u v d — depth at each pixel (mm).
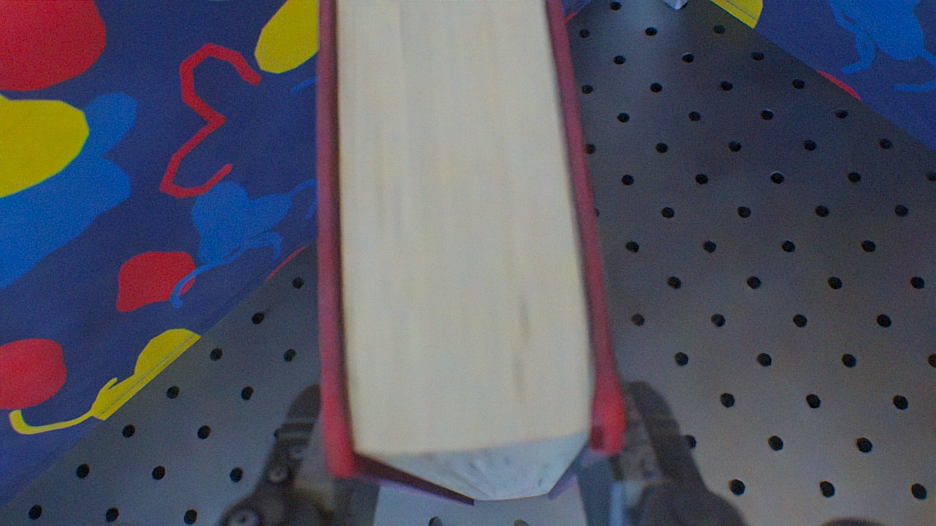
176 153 236
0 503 304
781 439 292
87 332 267
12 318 234
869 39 318
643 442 96
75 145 204
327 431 87
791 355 304
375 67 111
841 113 350
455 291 96
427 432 89
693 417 298
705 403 299
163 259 270
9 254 214
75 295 248
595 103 359
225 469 306
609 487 92
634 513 89
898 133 339
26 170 198
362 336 95
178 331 312
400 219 101
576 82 365
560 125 105
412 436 89
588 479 109
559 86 103
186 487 304
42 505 307
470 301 95
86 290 250
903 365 298
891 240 319
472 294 96
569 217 99
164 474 319
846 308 309
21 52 174
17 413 270
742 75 358
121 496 305
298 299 333
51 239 222
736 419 296
